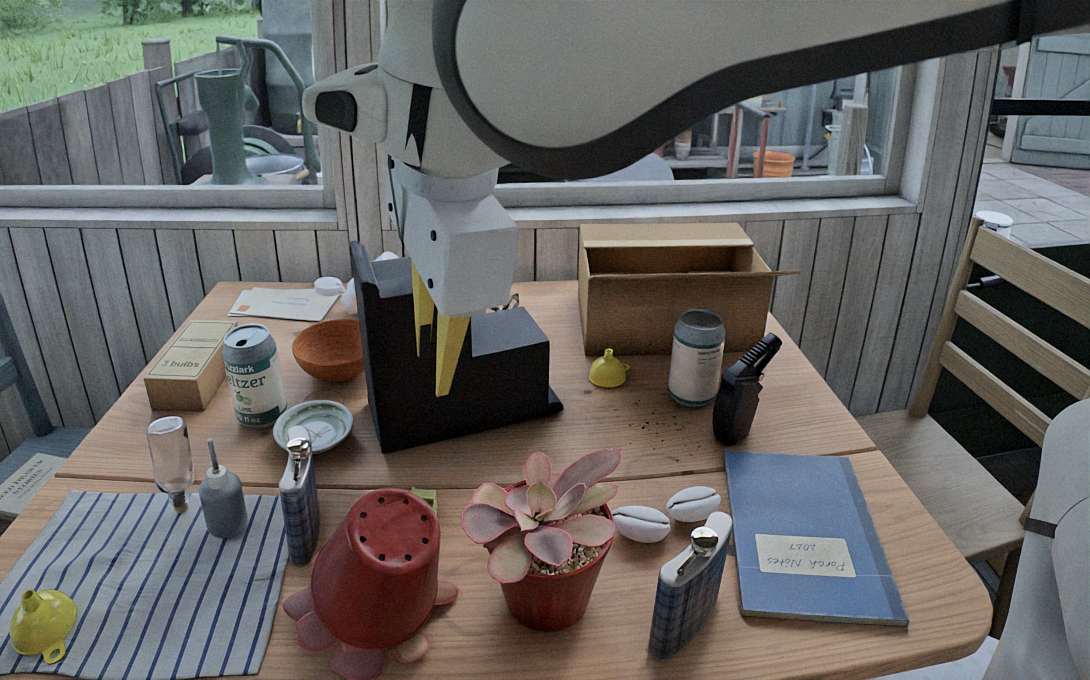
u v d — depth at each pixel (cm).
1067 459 35.0
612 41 19.0
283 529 56.5
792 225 120.5
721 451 69.4
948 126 118.3
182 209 115.4
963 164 120.8
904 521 57.3
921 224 123.5
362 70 36.6
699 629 46.9
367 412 75.7
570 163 21.8
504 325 76.2
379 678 42.9
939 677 51.3
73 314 113.0
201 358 76.4
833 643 45.4
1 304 97.9
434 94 31.5
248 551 53.6
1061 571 30.0
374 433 71.9
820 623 47.3
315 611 44.2
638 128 20.5
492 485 51.9
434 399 69.0
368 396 76.1
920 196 121.6
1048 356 88.0
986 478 96.9
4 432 118.8
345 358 85.7
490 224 34.0
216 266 112.8
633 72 19.4
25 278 110.2
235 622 46.4
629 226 103.5
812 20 18.3
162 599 47.7
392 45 32.3
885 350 131.1
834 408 76.0
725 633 47.0
